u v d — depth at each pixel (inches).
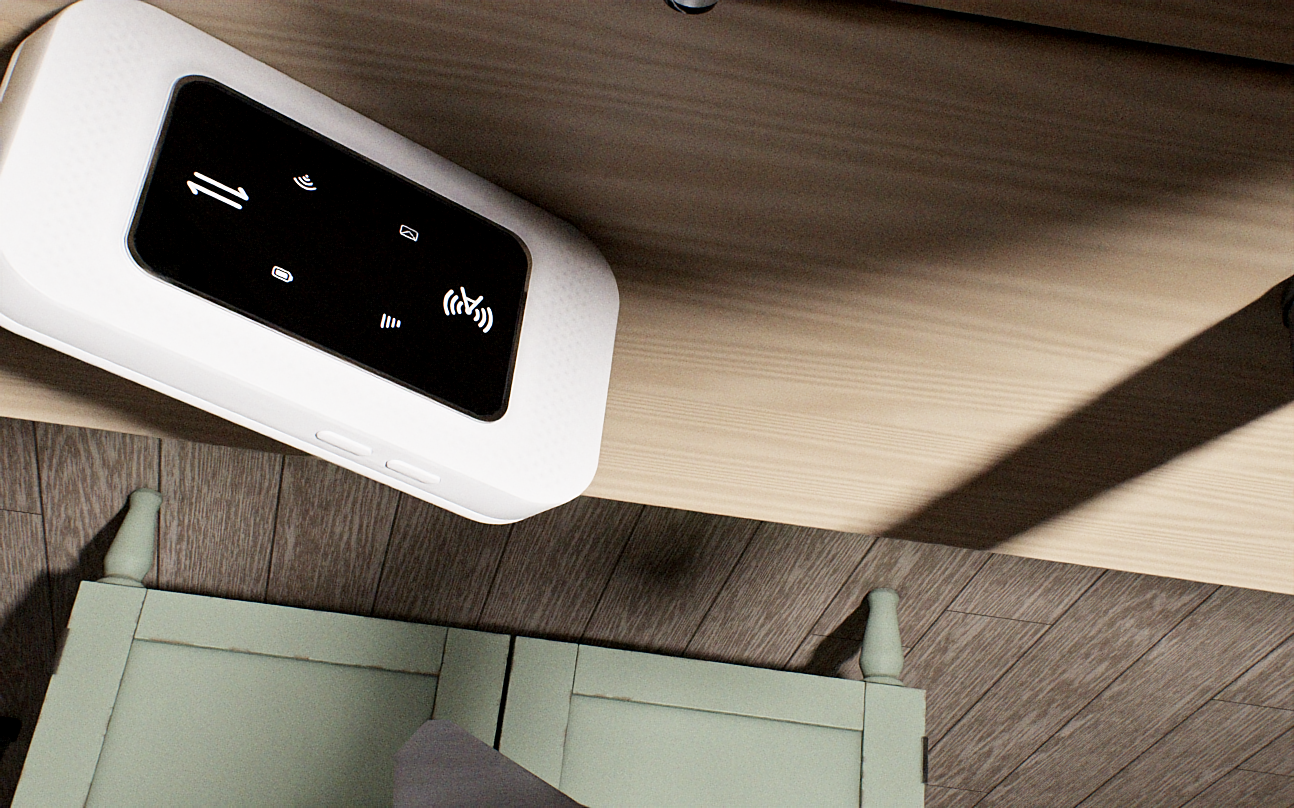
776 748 75.28
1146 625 82.55
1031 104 12.18
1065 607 81.66
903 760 75.57
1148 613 81.57
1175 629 82.67
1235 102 12.04
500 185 13.27
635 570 81.61
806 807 74.16
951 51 11.82
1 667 95.46
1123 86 11.99
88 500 79.59
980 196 13.01
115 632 73.22
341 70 12.37
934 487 16.43
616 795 73.18
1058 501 16.49
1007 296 13.97
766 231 13.51
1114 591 80.07
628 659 76.03
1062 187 12.87
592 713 74.83
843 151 12.70
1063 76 11.94
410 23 11.95
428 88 12.46
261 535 81.25
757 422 15.73
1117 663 86.02
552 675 75.12
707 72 12.14
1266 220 13.02
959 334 14.43
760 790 74.23
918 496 16.59
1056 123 12.32
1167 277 13.64
